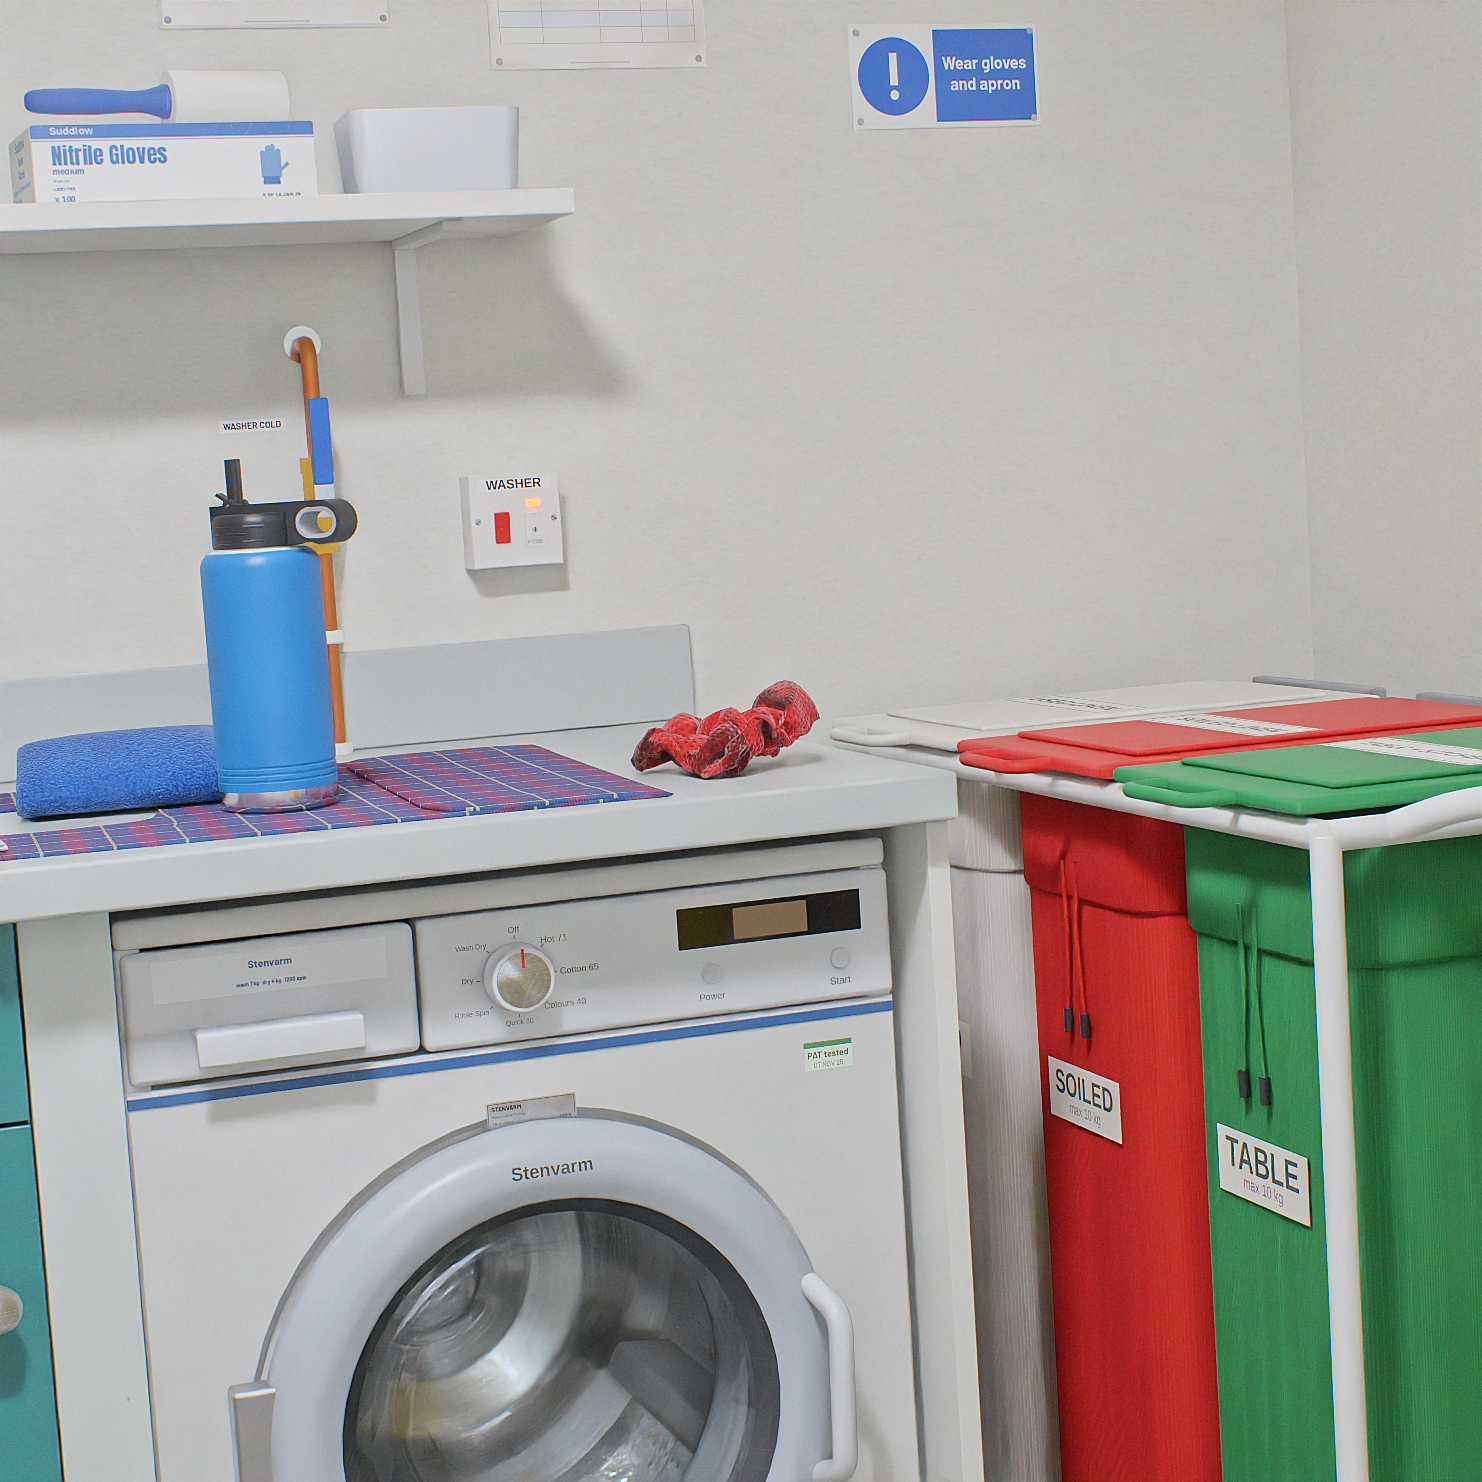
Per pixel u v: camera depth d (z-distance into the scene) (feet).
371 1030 6.932
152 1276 6.807
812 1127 7.352
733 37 8.952
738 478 9.057
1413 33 8.906
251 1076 6.878
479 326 8.743
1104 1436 7.973
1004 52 9.256
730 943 7.226
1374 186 9.186
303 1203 6.918
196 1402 6.863
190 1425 6.862
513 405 8.795
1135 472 9.524
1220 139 9.546
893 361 9.207
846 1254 7.409
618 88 8.838
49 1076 6.629
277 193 7.940
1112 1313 7.843
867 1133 7.405
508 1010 7.000
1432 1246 6.664
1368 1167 6.640
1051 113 9.333
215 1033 6.723
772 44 8.996
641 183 8.884
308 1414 6.800
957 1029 7.272
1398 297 9.115
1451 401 8.893
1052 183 9.351
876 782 7.064
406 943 6.946
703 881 7.202
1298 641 9.776
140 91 7.961
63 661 8.393
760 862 7.247
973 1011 8.552
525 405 8.808
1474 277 8.720
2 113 8.230
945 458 9.291
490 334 8.756
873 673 9.258
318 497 8.431
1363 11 9.155
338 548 8.529
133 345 8.399
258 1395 6.813
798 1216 7.356
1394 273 9.124
